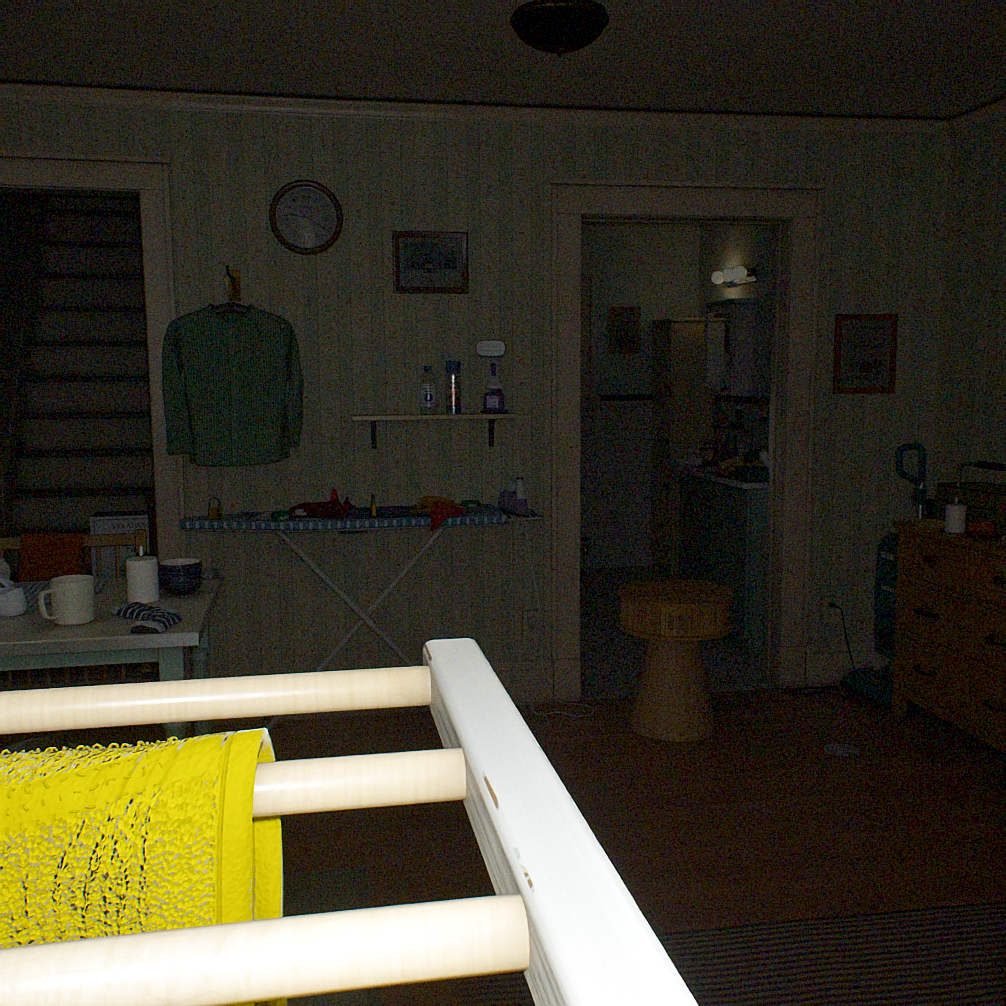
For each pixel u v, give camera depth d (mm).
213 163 3973
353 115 4035
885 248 4497
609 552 7454
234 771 286
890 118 4427
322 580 4235
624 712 4328
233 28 3224
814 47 3457
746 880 2920
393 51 3452
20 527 5481
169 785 281
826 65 3664
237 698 375
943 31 3322
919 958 2536
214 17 3125
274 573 4197
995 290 4221
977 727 3725
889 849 3108
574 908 208
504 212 4189
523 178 4187
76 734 4129
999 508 3813
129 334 6105
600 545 7436
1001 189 4175
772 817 3323
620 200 4248
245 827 284
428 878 2938
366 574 4264
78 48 3432
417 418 4075
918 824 3277
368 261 4117
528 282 4240
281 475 4155
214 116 3954
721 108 4242
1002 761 3796
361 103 4013
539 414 4313
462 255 4162
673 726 3992
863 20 3200
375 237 4111
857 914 2725
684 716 3994
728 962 2514
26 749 3815
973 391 4371
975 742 3984
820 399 4527
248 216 4017
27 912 279
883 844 3140
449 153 4124
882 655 4535
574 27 3006
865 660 4693
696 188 4299
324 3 3005
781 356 4513
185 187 3965
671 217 4317
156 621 2185
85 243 6235
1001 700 3593
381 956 210
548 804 257
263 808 292
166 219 3943
